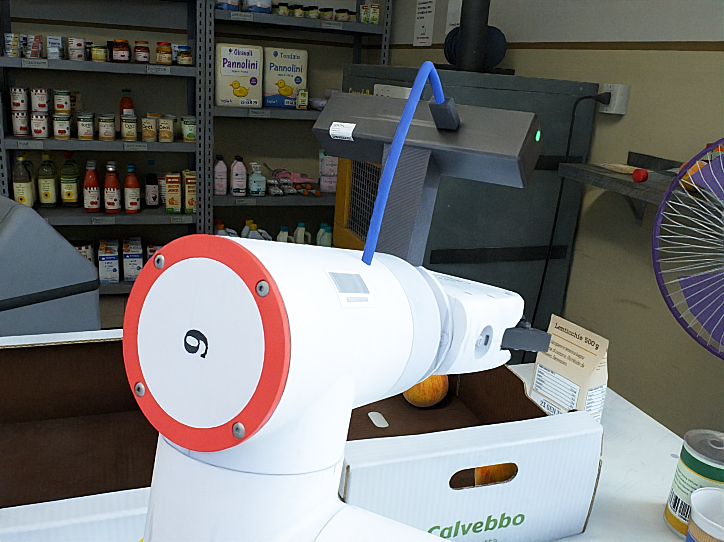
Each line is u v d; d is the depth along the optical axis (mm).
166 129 3095
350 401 264
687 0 1616
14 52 2793
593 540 708
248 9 3103
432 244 1853
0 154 2858
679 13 1642
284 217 3894
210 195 3240
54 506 518
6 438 814
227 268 227
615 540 721
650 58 1743
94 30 3239
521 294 2019
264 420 219
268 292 218
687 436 744
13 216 1549
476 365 375
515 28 2339
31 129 2931
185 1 3325
